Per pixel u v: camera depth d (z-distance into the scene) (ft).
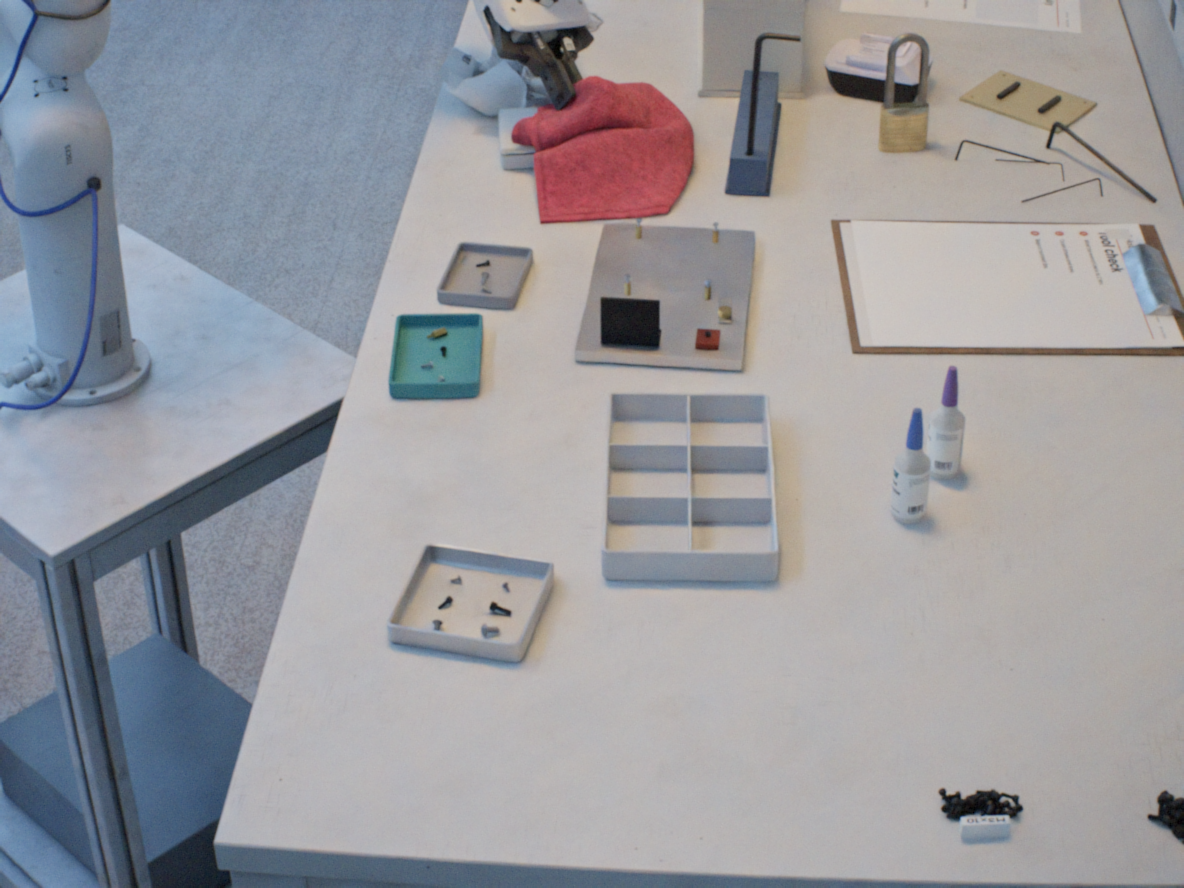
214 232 12.819
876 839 4.673
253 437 6.818
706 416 5.950
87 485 6.615
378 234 12.772
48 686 9.542
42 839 8.080
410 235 6.798
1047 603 5.320
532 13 7.040
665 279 6.489
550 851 4.657
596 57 7.837
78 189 6.594
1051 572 5.419
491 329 6.351
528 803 4.778
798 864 4.617
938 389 6.088
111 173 6.699
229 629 9.874
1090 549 5.492
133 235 7.862
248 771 4.857
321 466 10.899
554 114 7.038
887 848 4.650
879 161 7.185
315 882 4.742
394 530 5.581
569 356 6.233
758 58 6.746
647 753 4.907
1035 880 4.559
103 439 6.814
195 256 12.594
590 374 6.157
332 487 5.731
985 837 4.667
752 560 5.361
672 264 6.559
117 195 13.215
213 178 13.367
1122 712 4.988
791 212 6.903
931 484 5.726
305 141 13.748
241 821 4.726
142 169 13.484
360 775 4.850
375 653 5.191
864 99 7.561
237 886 4.768
